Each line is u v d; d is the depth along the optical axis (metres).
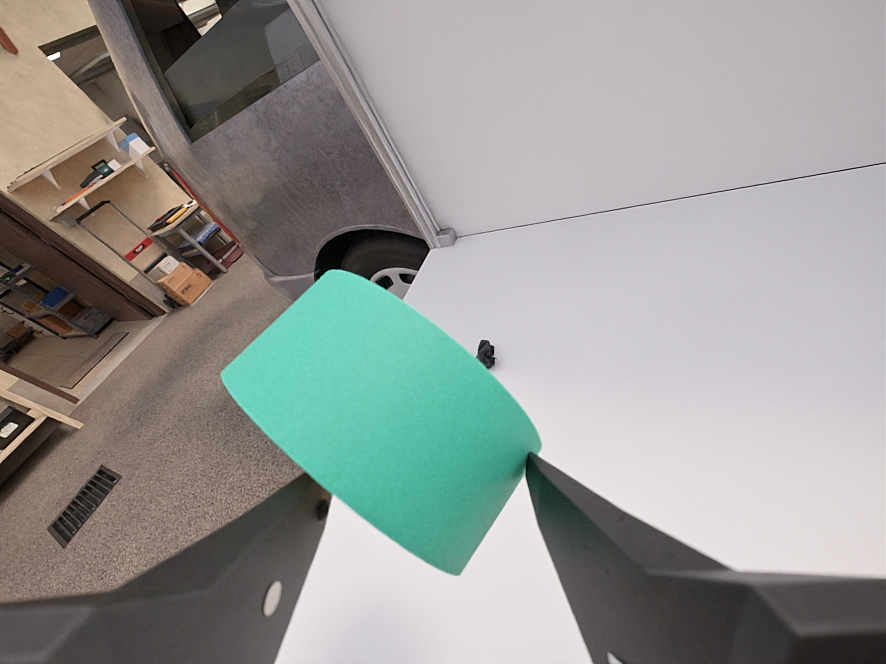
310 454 0.088
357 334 0.101
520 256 0.630
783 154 0.462
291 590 0.088
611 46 0.438
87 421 2.950
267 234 1.246
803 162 0.461
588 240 0.579
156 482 1.963
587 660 0.276
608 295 0.490
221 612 0.064
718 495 0.304
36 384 3.129
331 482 0.087
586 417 0.396
